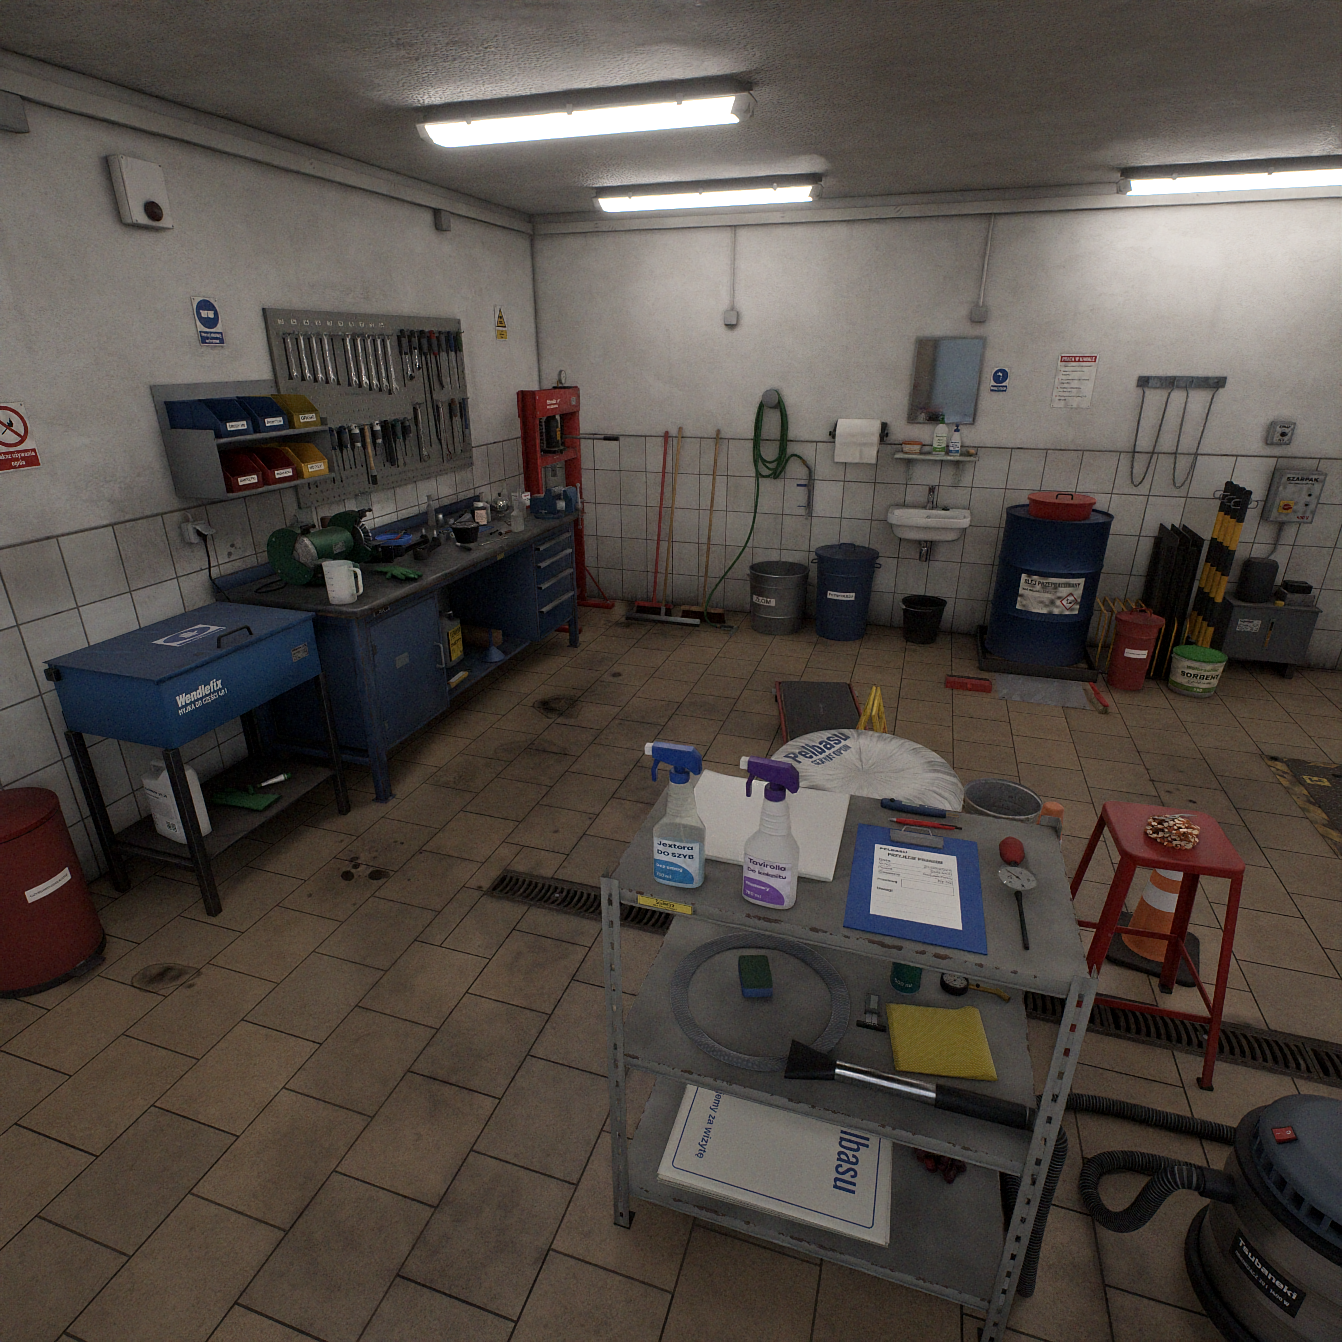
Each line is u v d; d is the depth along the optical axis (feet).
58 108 8.110
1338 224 13.219
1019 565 15.020
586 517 19.437
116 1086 6.857
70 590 8.829
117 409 9.098
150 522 9.643
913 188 14.419
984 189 14.519
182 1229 5.745
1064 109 9.616
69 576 8.802
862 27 7.135
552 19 6.952
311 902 9.126
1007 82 8.628
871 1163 5.679
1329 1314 4.414
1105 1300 5.312
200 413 9.500
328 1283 5.413
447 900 9.155
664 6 6.689
